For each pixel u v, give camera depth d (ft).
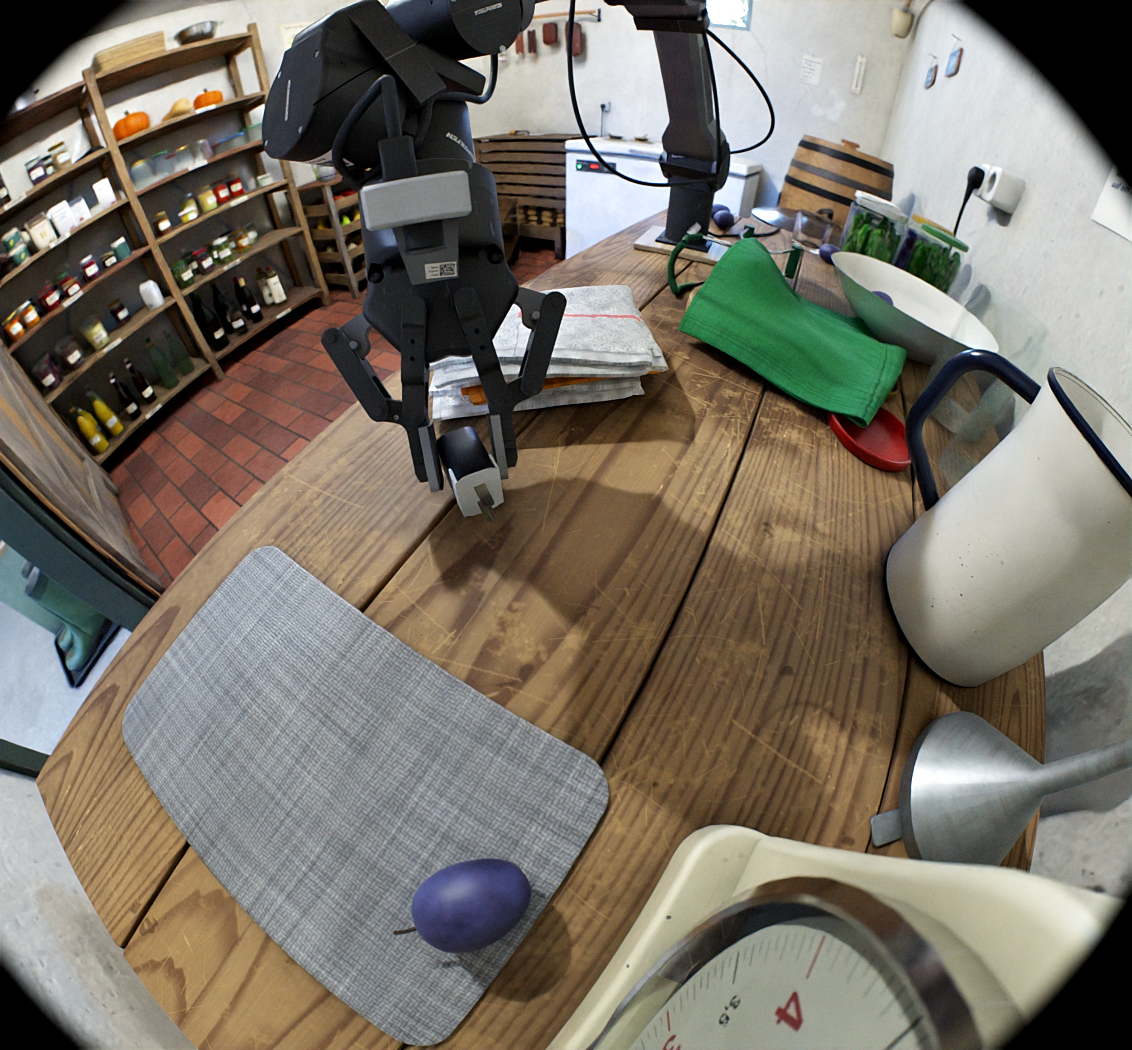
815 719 0.576
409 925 0.426
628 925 0.430
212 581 0.748
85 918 0.434
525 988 0.381
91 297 4.070
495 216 0.587
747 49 4.099
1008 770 0.350
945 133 1.640
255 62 3.297
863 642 0.641
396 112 0.312
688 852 0.421
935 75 1.617
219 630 0.677
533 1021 0.350
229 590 0.727
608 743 0.587
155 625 0.687
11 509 1.907
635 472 0.873
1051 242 0.690
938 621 0.537
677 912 0.369
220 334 6.055
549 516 0.814
